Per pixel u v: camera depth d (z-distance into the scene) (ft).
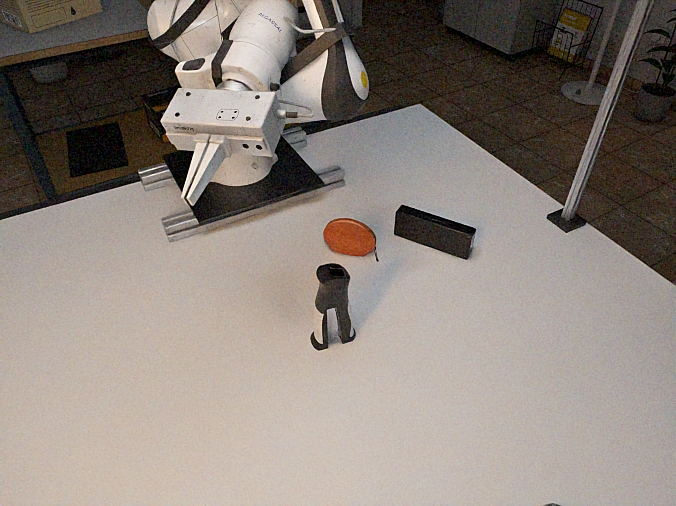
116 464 2.509
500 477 2.463
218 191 3.861
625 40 2.959
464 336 3.072
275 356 2.968
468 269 3.480
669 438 2.606
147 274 3.446
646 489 2.422
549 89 11.272
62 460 2.524
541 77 11.707
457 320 3.160
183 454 2.546
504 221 3.847
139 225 3.814
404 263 3.522
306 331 3.099
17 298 3.291
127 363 2.933
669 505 2.370
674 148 9.535
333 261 3.536
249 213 3.865
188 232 3.700
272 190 3.870
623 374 2.880
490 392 2.797
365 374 2.880
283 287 3.360
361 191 4.118
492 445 2.579
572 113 10.495
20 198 8.436
